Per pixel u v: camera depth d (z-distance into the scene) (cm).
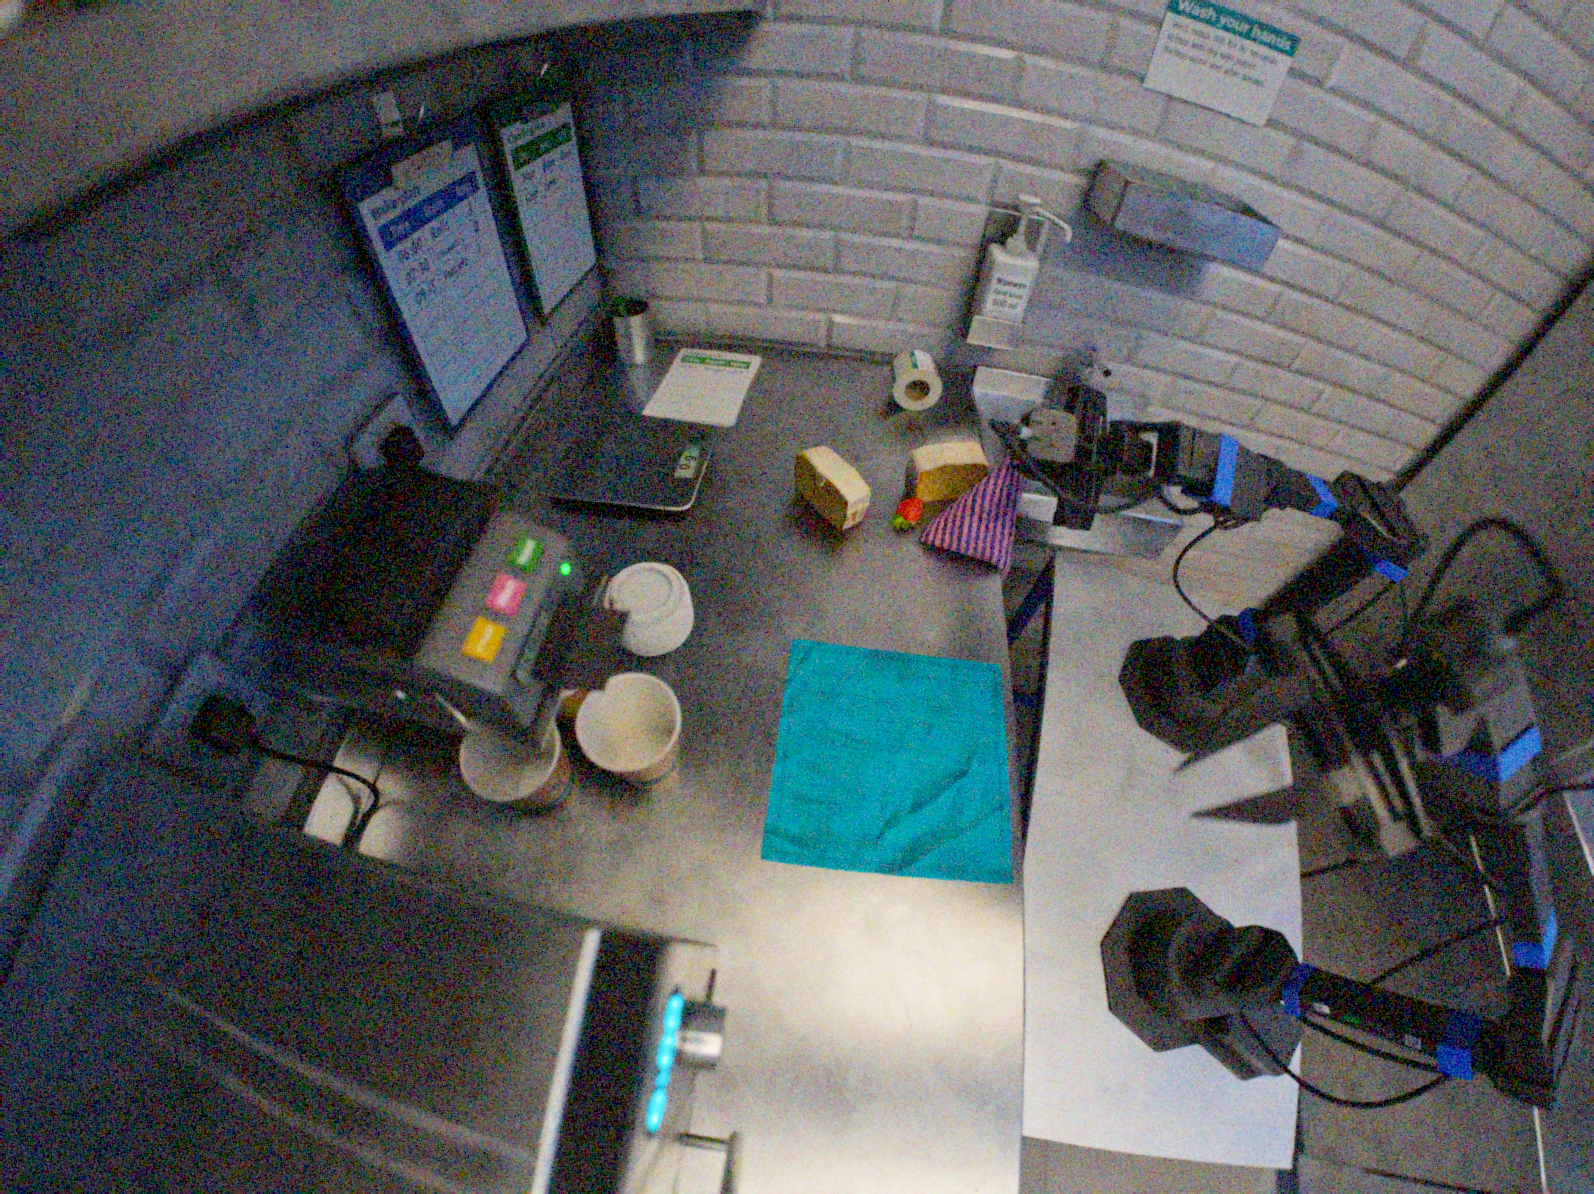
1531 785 20.3
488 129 51.6
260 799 37.0
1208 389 91.2
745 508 74.7
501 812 50.0
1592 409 49.0
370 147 37.0
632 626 57.2
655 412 85.8
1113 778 72.8
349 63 10.4
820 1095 37.6
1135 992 55.4
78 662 22.0
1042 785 72.2
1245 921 60.2
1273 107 52.1
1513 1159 36.9
